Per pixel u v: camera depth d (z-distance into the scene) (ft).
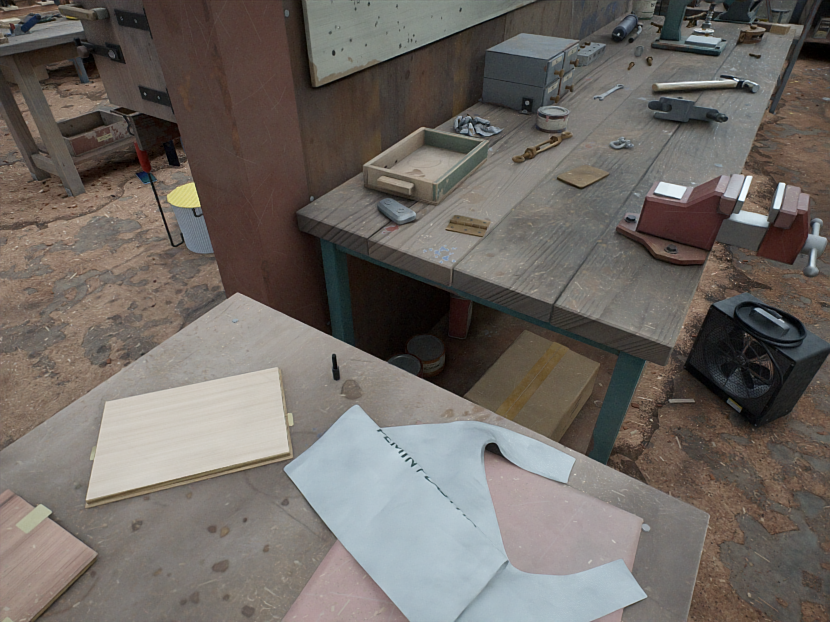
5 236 8.661
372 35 3.655
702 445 5.456
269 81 3.007
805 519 4.831
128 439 2.293
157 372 2.655
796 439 5.514
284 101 3.152
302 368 2.674
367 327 5.168
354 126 3.945
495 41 5.386
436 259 3.087
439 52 4.578
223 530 2.010
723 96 5.347
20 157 11.101
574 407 4.688
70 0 24.887
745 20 8.590
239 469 2.210
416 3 3.950
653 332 2.584
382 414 2.443
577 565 1.905
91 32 4.127
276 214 3.420
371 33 3.640
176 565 1.910
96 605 1.806
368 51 3.677
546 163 4.120
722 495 5.016
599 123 4.792
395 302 5.491
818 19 17.567
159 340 6.709
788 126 12.386
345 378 2.620
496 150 4.319
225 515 2.058
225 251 3.641
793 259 2.827
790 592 4.341
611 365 5.479
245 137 2.999
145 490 2.130
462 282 3.040
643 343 2.588
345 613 1.782
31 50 8.109
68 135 10.237
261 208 3.290
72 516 2.057
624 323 2.636
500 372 4.817
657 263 3.045
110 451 2.246
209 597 1.825
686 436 5.543
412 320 6.001
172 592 1.838
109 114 10.452
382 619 1.768
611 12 8.372
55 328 6.893
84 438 2.344
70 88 14.666
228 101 2.835
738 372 5.628
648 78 5.838
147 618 1.775
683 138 4.497
